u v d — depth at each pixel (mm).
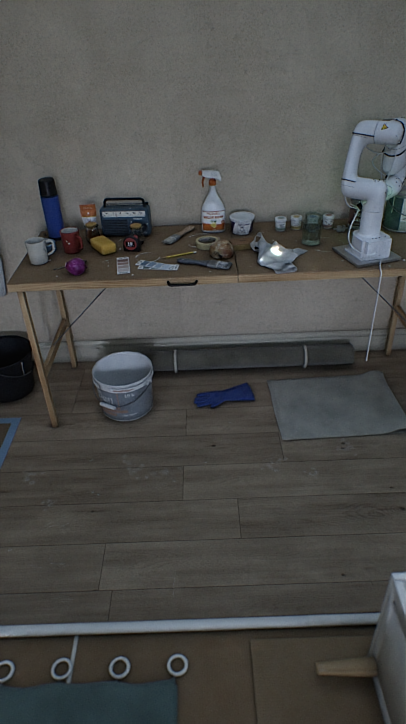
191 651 1341
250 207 2434
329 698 1235
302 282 2659
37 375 2805
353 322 2799
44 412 2546
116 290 2669
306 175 2354
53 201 2249
